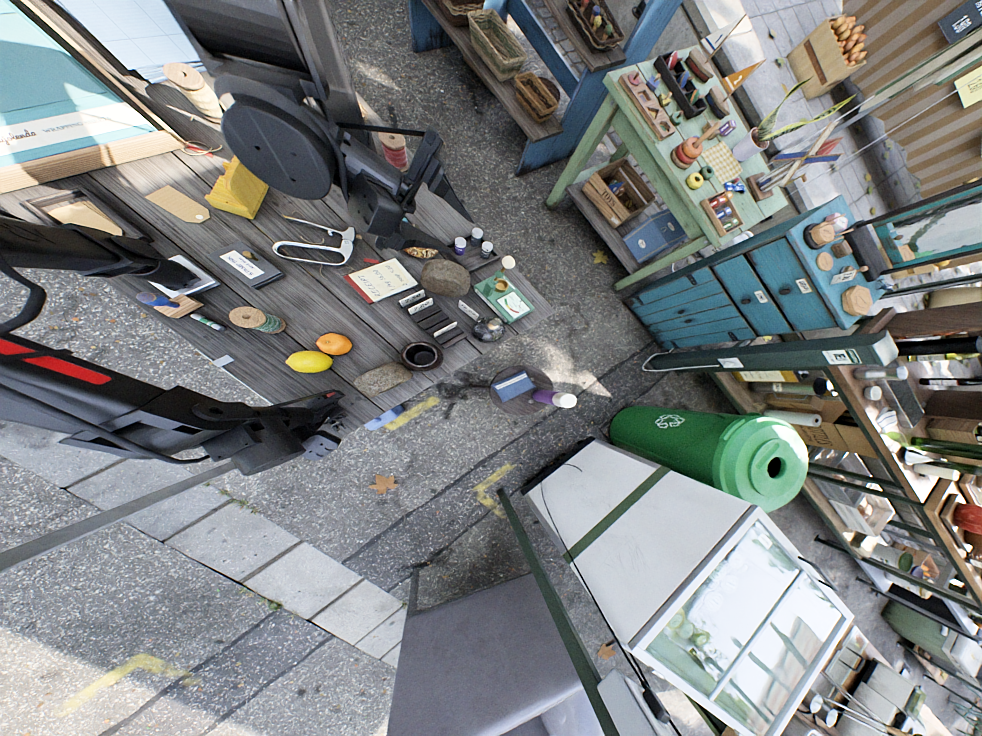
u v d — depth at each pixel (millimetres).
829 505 1899
